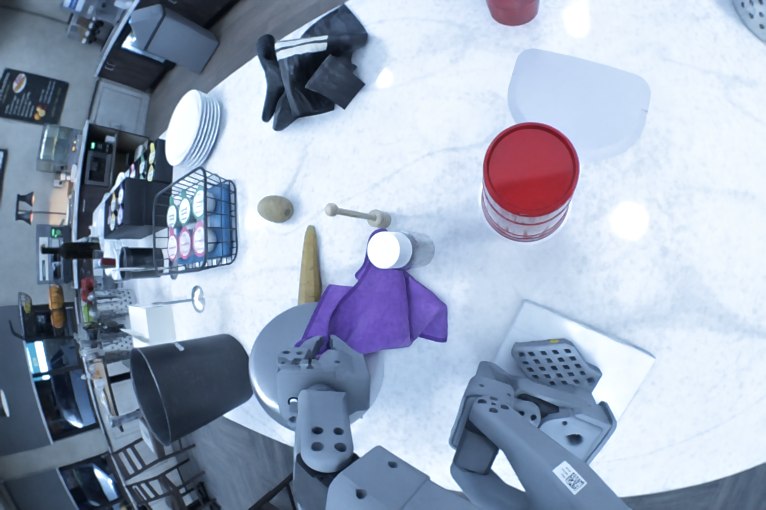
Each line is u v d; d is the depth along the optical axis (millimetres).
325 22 364
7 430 885
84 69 1937
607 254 228
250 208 436
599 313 231
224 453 1991
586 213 237
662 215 204
